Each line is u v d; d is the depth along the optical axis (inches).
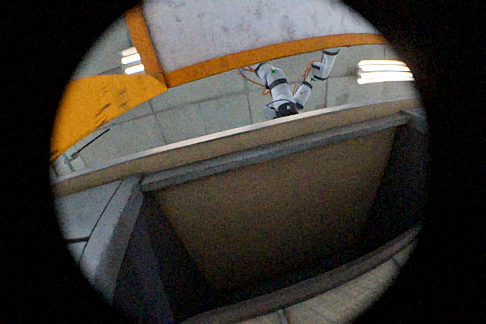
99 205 10.62
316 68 33.59
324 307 6.73
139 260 10.03
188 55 10.87
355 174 20.48
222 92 82.89
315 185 19.65
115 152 82.84
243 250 22.67
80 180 13.03
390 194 21.18
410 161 17.25
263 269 26.59
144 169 14.02
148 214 13.15
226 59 10.66
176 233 18.41
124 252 8.81
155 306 9.76
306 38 11.01
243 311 6.73
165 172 13.90
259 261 25.03
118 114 3.93
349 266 7.65
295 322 6.43
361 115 16.36
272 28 11.10
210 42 10.78
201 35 10.44
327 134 15.05
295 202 20.27
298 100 33.23
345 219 25.06
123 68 59.73
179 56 10.77
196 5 9.46
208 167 13.46
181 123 84.76
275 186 18.28
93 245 7.61
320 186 19.94
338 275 7.38
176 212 16.98
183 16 9.63
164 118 82.00
